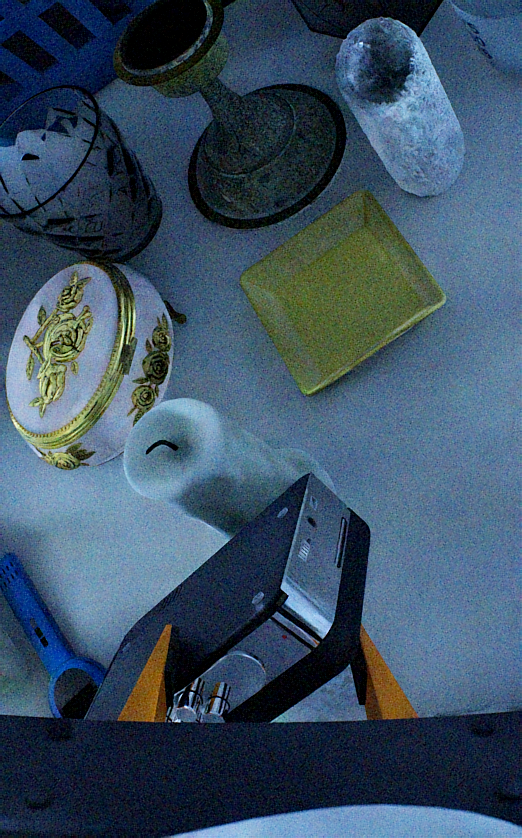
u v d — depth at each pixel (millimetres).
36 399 458
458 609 402
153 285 532
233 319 500
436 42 500
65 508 511
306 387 447
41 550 510
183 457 361
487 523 408
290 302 482
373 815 79
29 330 475
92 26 545
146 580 475
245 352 490
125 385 460
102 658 472
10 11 502
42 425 456
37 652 472
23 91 572
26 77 561
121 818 151
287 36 550
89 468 512
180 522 476
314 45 538
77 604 489
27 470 532
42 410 455
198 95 566
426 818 78
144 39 441
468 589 403
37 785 160
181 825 150
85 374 451
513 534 401
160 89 433
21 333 478
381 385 451
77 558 498
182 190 545
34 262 582
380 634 414
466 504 415
